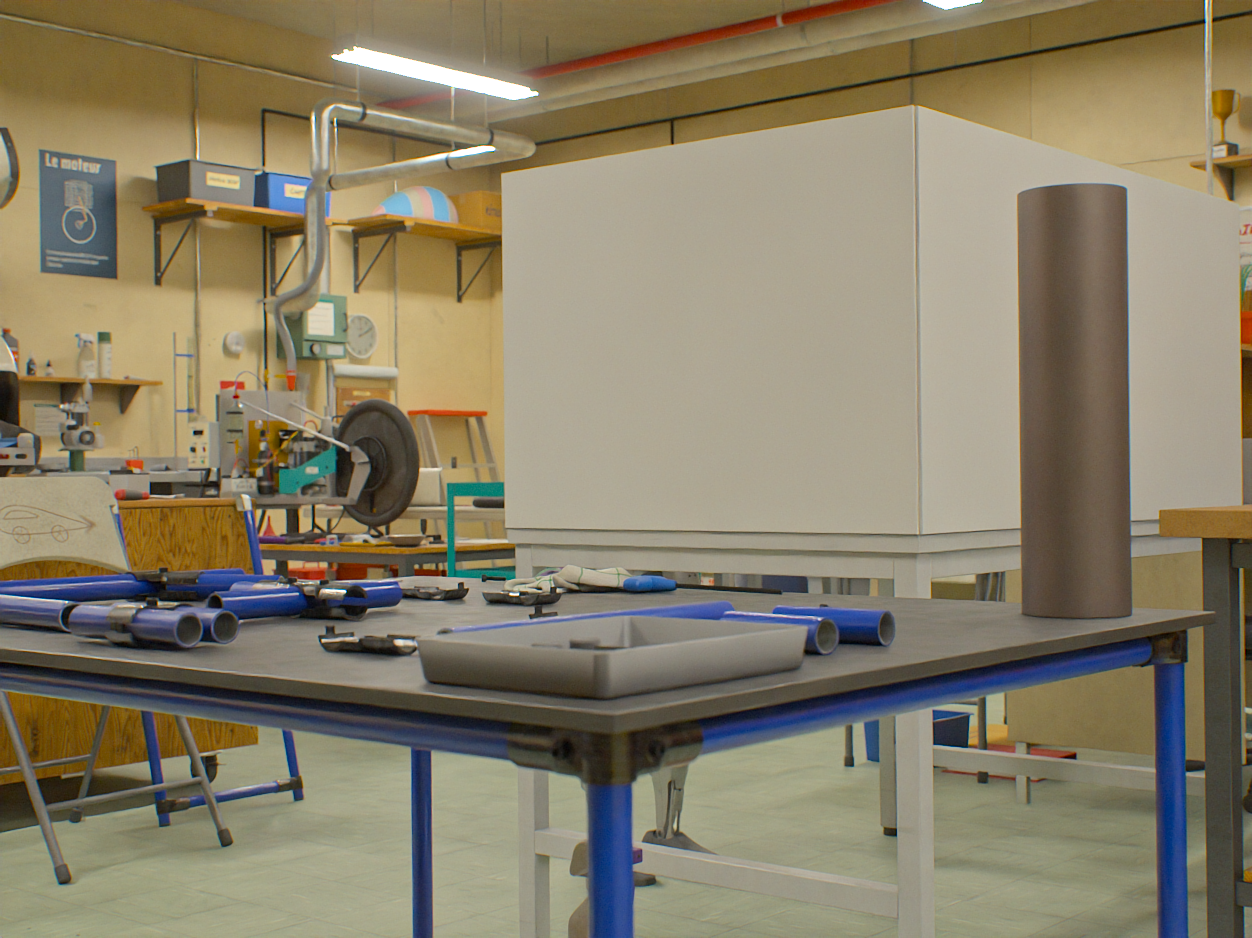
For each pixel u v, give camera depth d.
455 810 4.484
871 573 2.684
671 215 2.913
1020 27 8.211
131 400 8.518
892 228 2.639
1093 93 7.972
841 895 2.721
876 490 2.659
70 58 8.383
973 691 1.344
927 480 2.626
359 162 9.756
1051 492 1.600
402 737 1.139
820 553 2.744
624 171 2.979
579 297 3.046
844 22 7.995
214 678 1.239
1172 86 7.727
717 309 2.852
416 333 10.071
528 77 8.966
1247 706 5.179
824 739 5.612
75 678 1.393
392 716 1.147
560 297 3.074
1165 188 3.331
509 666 1.088
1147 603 4.273
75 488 4.270
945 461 2.669
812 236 2.732
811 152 2.733
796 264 2.751
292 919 3.398
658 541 2.942
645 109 9.723
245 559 4.824
